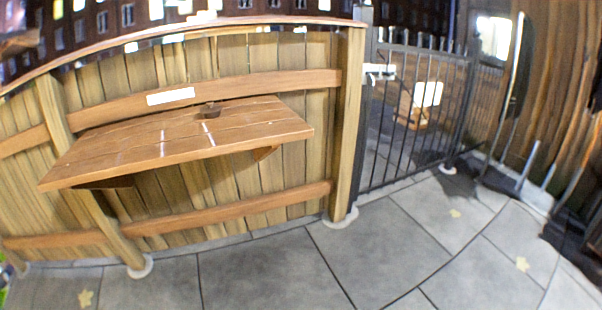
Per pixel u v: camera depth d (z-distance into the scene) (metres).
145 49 0.527
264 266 0.918
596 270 0.395
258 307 0.730
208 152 0.400
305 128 0.479
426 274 0.837
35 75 0.290
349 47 0.741
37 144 0.389
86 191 0.534
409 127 2.385
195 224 0.845
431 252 0.947
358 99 0.861
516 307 0.535
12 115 0.297
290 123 0.505
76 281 0.574
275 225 1.154
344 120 0.879
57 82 0.378
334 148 1.000
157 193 0.750
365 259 0.952
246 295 0.775
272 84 0.730
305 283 0.845
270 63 0.730
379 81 3.294
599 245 0.433
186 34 2.077
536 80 1.197
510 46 1.347
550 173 1.118
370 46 0.809
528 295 0.558
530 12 1.022
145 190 0.721
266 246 1.024
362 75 0.852
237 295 0.770
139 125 0.513
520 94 1.116
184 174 0.771
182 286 0.763
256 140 0.433
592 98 0.607
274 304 0.748
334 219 1.151
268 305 0.742
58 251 0.573
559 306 0.402
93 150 0.378
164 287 0.736
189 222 0.828
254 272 0.884
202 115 0.564
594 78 0.515
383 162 1.741
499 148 1.706
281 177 0.971
